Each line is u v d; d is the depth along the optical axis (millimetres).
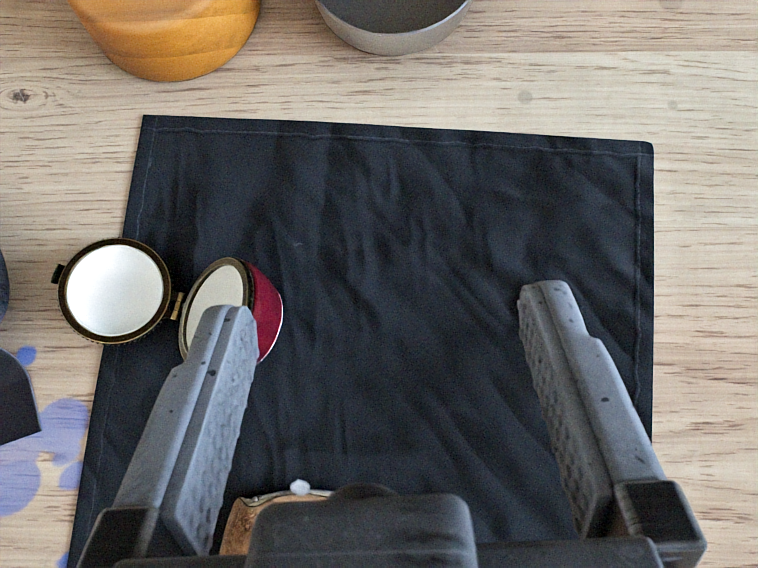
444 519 59
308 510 62
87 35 295
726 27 281
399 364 255
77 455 254
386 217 268
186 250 269
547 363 113
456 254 264
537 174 269
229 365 120
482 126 276
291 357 258
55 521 249
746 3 283
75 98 288
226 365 120
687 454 244
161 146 280
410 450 248
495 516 241
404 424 250
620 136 273
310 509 62
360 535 59
